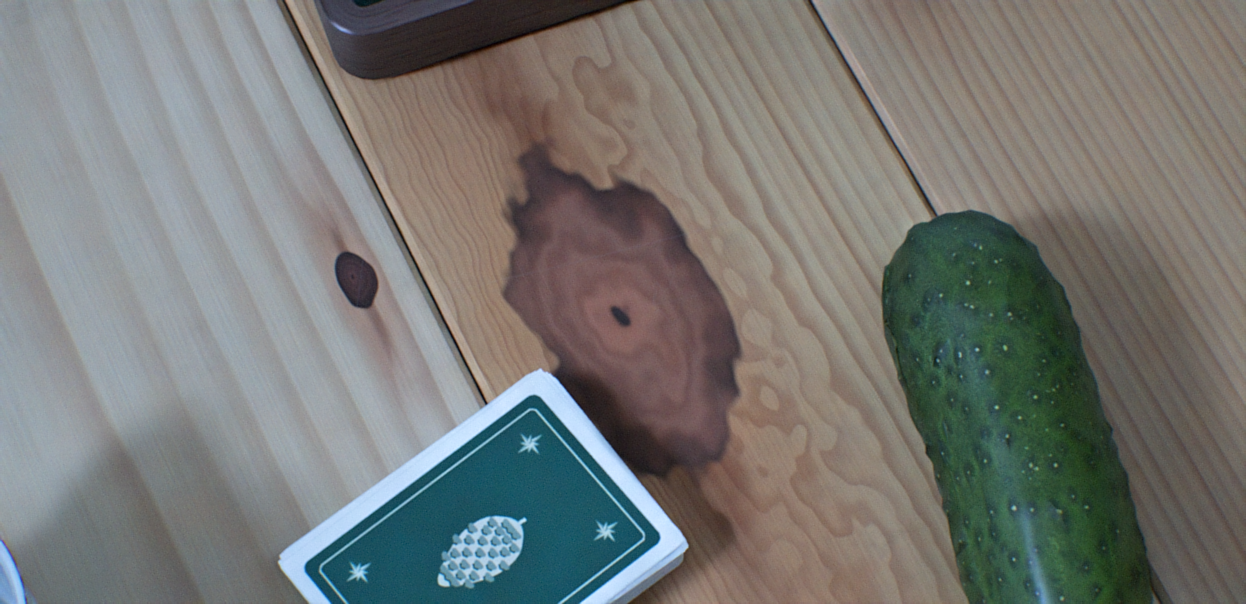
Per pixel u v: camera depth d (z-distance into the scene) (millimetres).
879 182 852
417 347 836
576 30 875
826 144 858
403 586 791
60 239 853
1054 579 757
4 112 870
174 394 833
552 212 851
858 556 808
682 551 795
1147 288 837
